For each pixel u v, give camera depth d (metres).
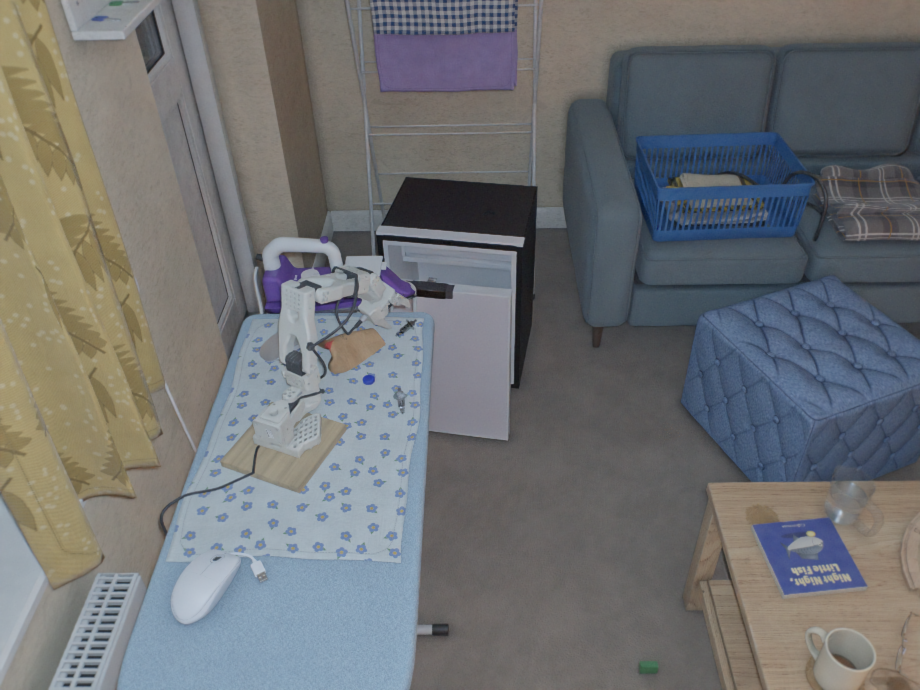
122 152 1.460
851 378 2.107
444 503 2.318
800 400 2.064
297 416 1.275
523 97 3.103
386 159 3.275
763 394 2.172
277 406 1.254
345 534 1.169
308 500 1.220
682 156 2.957
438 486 2.368
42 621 1.176
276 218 2.822
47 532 1.044
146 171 1.564
